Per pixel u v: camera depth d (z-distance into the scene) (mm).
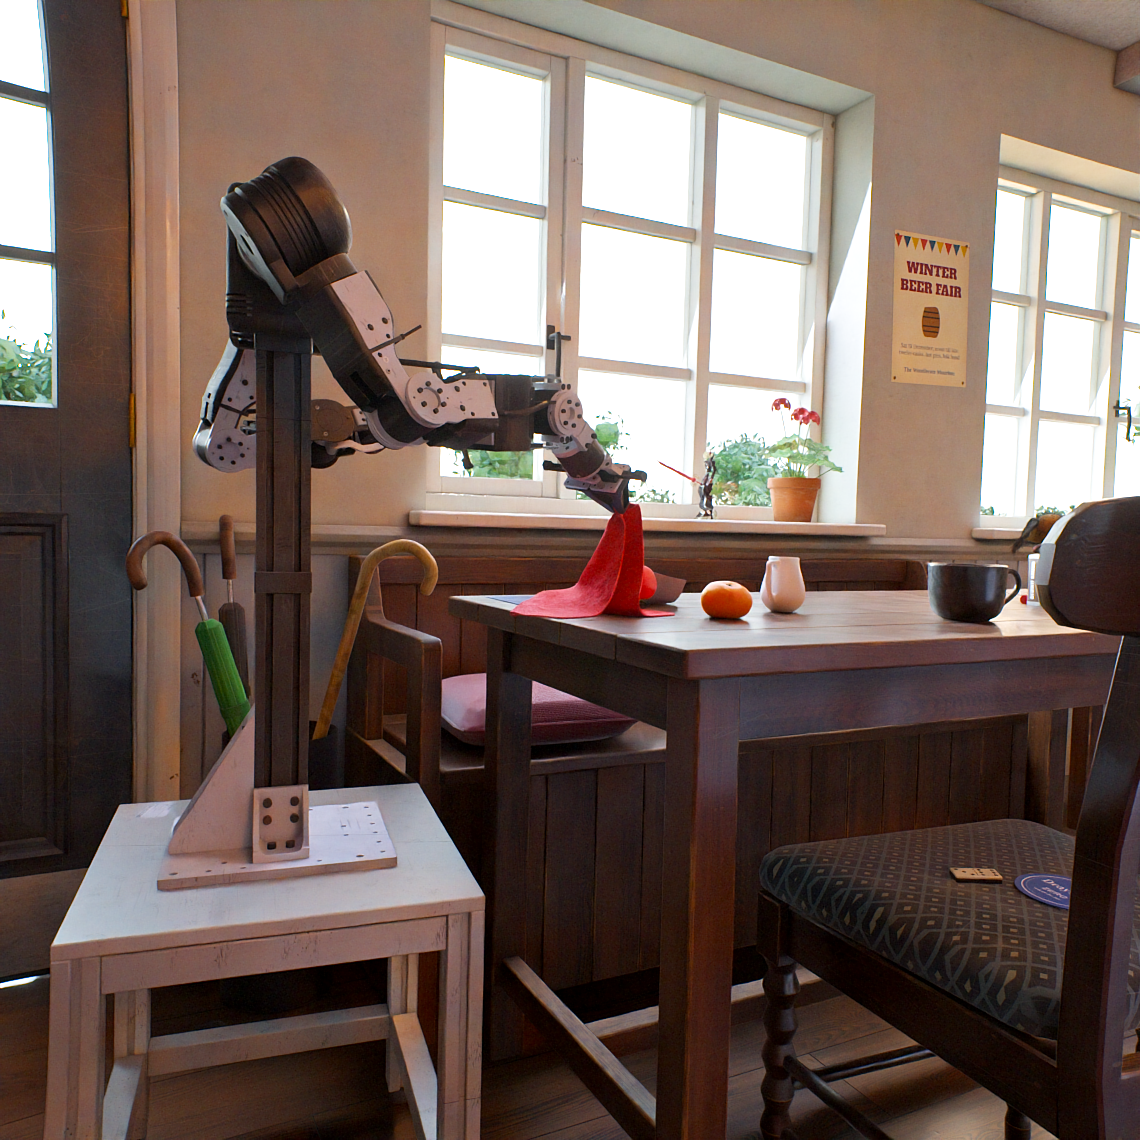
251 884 1007
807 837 1928
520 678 1481
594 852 1699
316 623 1932
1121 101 2986
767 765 1868
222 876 1009
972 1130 1369
